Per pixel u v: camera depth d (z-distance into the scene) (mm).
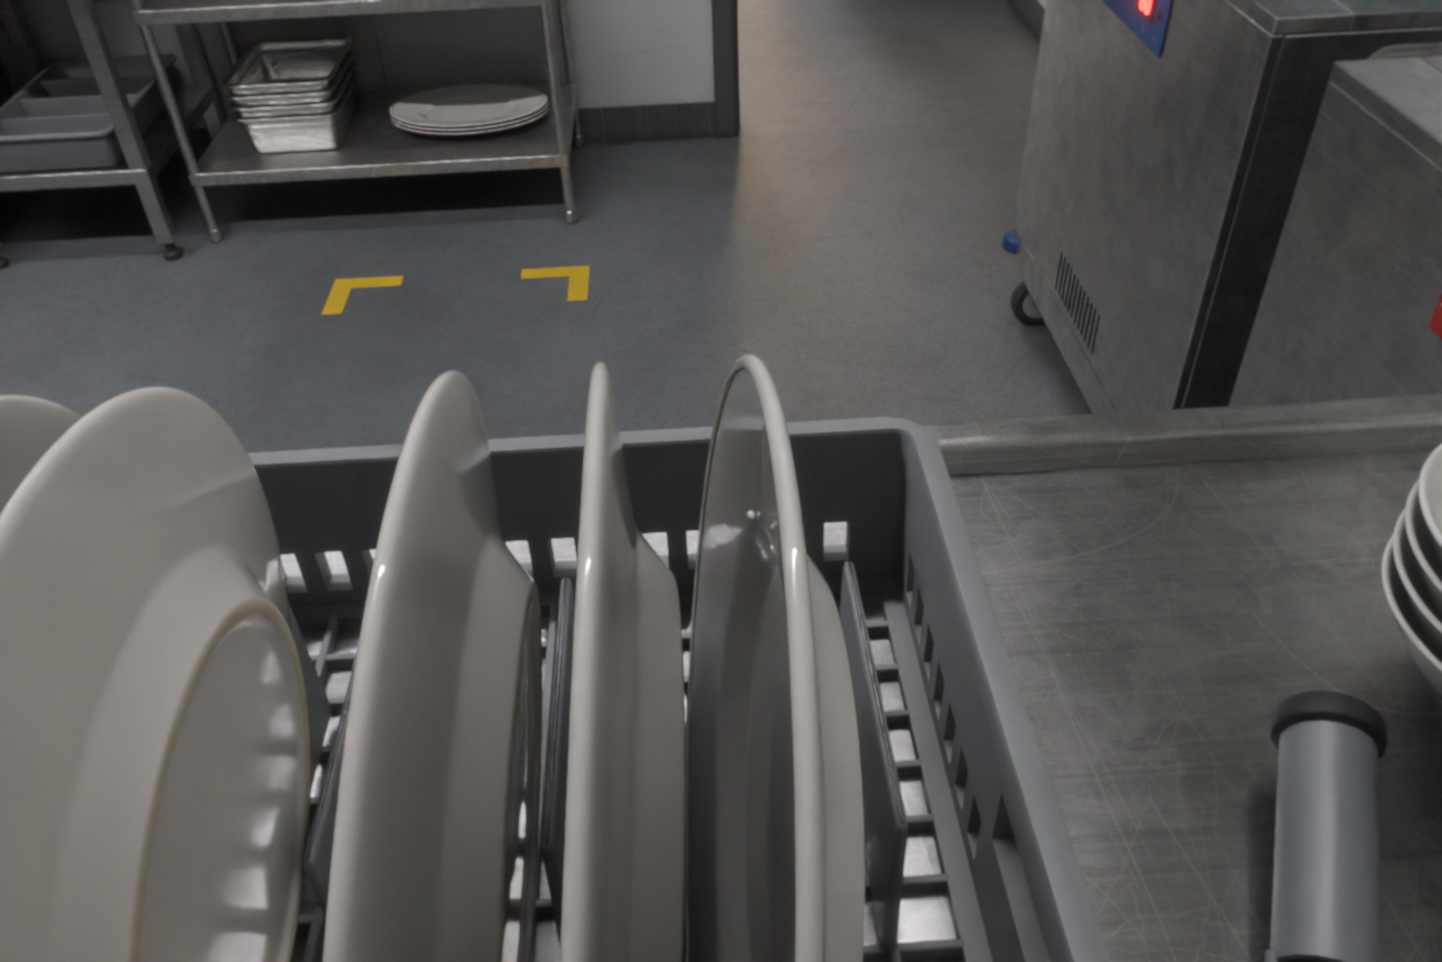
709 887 412
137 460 287
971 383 2307
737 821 403
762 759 366
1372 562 600
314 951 444
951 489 502
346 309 2614
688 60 3162
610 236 2846
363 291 2675
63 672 245
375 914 204
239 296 2677
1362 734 458
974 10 4079
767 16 4104
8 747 227
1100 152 1877
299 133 2818
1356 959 400
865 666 444
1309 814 439
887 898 416
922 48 3799
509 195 3044
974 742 441
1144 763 508
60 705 243
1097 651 559
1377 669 545
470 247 2826
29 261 2846
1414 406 667
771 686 352
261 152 2851
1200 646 560
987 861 432
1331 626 567
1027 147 2263
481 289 2664
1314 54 1340
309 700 504
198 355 2484
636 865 240
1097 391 1954
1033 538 623
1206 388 1639
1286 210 1467
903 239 2783
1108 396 1909
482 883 248
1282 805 453
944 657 487
